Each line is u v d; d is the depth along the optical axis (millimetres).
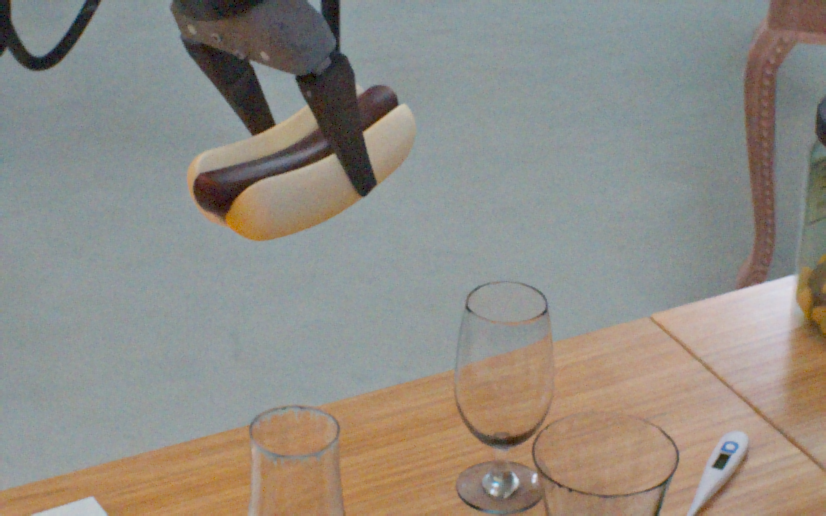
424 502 1446
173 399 3250
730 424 1526
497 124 4018
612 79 4183
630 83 4170
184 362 3335
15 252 3610
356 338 3398
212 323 3431
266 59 1129
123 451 3136
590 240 3662
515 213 3737
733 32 4373
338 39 3722
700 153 3930
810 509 1442
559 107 4080
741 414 1536
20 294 3498
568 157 3912
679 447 1502
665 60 4258
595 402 1548
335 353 3361
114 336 3395
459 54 4271
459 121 4027
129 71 4195
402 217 3722
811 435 1515
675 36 4353
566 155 3918
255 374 3309
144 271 3563
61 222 3697
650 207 3760
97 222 3698
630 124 4024
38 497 1446
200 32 1159
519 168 3875
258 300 3490
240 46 1140
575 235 3675
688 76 4199
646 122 4032
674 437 1512
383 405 1542
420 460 1487
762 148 3324
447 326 3430
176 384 3284
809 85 4172
